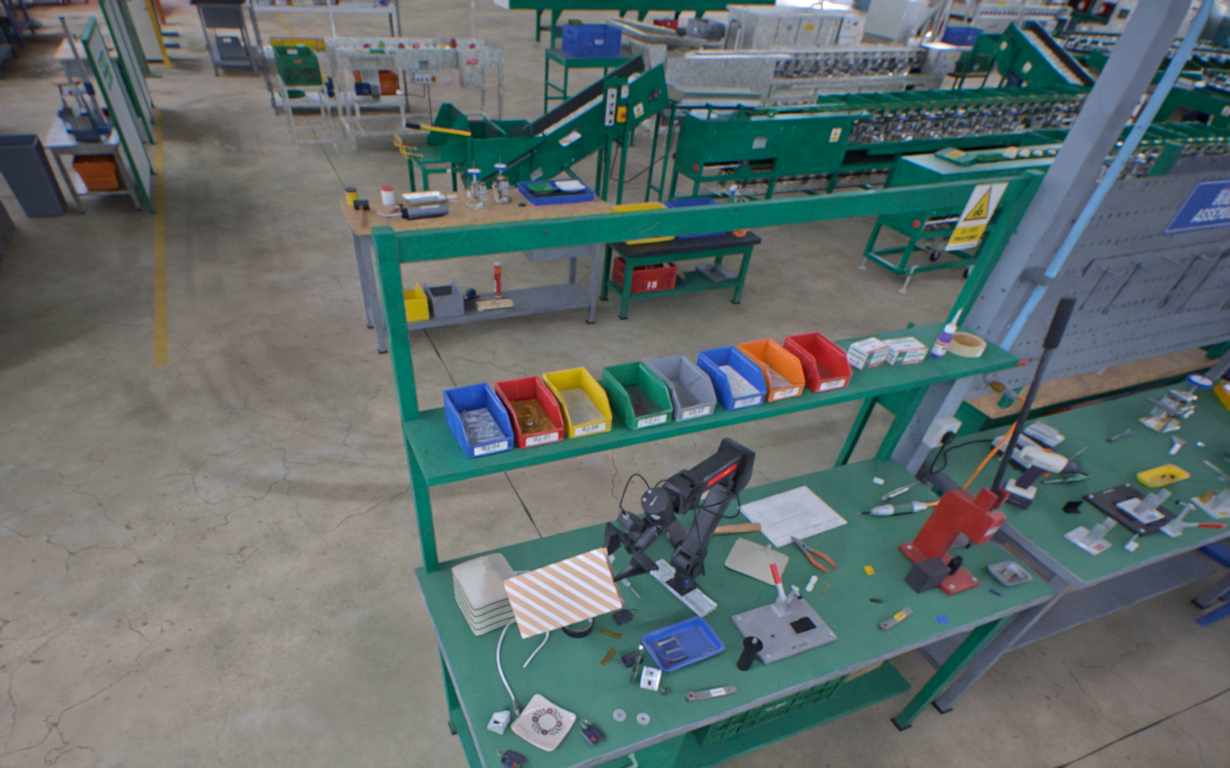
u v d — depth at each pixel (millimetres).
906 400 2132
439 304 4300
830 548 1980
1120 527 2120
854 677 2481
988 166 5042
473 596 1610
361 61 6820
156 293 4773
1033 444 2342
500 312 4471
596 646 1677
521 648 1660
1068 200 1669
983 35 9000
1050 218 1693
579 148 5407
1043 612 2131
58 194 5654
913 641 1743
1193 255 2131
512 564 1863
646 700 1572
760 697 1595
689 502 1382
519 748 1467
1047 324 2110
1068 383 2770
